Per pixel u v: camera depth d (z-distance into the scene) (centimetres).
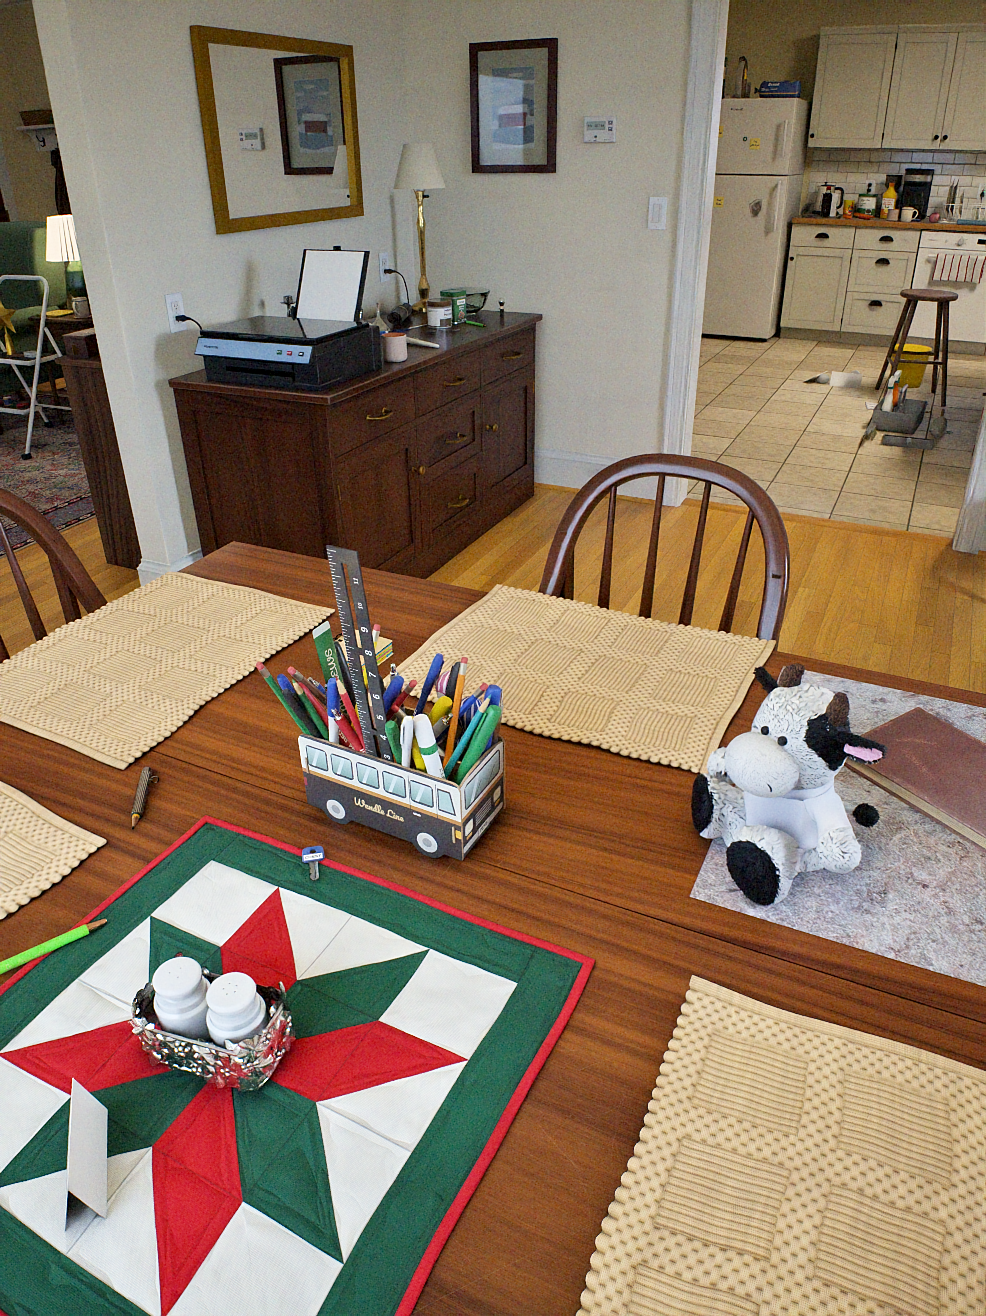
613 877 89.9
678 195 332.3
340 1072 70.7
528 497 396.9
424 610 141.9
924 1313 54.4
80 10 224.0
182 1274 57.3
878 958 80.1
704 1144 64.7
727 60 656.6
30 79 679.4
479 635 133.9
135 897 87.7
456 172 365.0
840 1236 58.8
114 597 317.5
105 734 112.2
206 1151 64.8
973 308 645.9
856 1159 63.2
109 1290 56.4
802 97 683.0
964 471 428.2
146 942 82.7
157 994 69.5
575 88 330.6
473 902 87.2
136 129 248.3
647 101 322.1
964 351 670.2
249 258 300.5
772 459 445.0
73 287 495.3
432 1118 67.2
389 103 350.7
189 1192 62.1
